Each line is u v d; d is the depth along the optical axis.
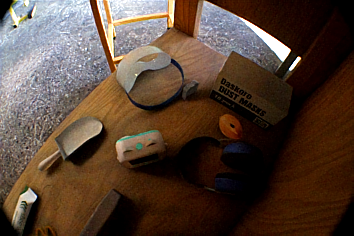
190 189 0.387
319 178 0.191
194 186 0.361
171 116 0.460
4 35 1.168
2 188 0.576
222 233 0.341
